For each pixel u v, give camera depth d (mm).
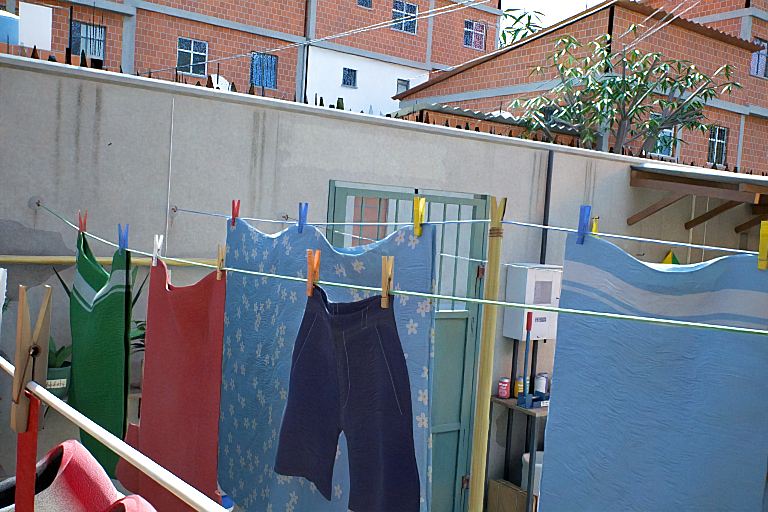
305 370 1223
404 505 998
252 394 2572
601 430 1402
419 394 1848
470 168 4264
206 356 1550
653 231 5322
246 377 2629
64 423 3084
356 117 3768
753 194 4429
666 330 1309
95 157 3067
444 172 4155
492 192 4379
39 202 2908
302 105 3586
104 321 2086
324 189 3711
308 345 1219
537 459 4587
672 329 1301
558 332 1495
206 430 1541
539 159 4584
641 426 1335
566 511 1467
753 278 1175
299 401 1227
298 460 1230
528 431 4629
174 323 1741
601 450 1398
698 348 1260
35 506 495
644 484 1328
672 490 1277
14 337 2947
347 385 1122
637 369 1350
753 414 1169
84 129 3033
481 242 4353
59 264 3016
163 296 1789
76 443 525
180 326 1642
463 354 4368
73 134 3011
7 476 2776
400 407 1012
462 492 4432
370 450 1082
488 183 4355
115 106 3095
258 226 3516
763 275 1163
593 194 4906
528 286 4384
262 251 2550
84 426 286
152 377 1817
